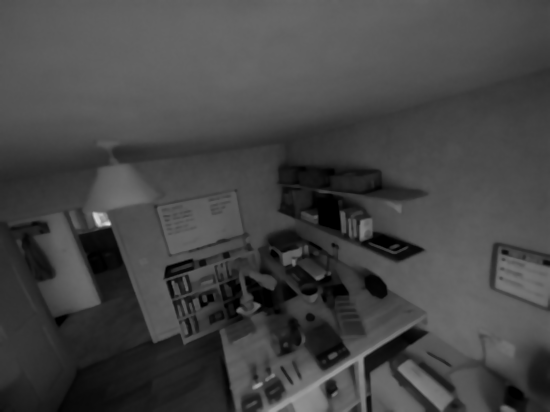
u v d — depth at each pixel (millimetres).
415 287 1566
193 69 367
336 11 271
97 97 421
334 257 2480
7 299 1878
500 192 1013
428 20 328
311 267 2167
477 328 1243
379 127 1534
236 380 1255
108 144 839
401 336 1804
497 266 1080
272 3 239
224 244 2889
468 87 948
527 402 1008
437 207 1293
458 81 793
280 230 3195
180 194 2566
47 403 1995
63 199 2145
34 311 2118
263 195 2991
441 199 1261
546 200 886
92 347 2834
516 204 972
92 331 3144
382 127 1511
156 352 2592
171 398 2037
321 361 1260
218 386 2079
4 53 252
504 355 1151
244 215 2931
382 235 1695
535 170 895
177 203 2558
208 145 1696
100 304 3816
